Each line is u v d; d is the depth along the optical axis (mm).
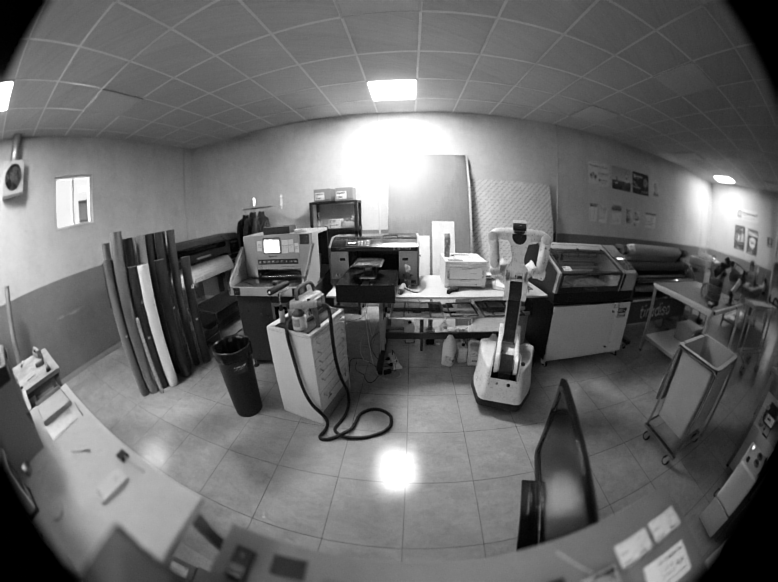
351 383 2402
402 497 1247
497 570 370
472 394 2165
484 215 3767
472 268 2583
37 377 424
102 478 295
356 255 3305
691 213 3219
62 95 617
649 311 2148
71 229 1595
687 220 3284
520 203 3708
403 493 1276
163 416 1584
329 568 413
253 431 1696
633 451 1076
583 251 2408
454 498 1206
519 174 3680
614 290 2157
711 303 1139
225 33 1257
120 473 353
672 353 1659
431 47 1849
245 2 1002
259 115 3200
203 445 1436
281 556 417
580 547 337
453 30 1555
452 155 3706
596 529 366
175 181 3672
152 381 1816
